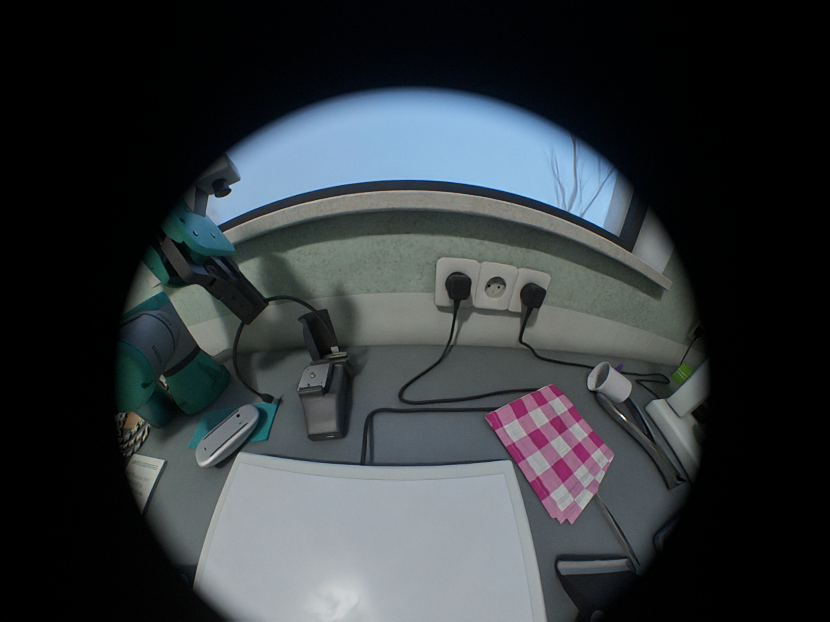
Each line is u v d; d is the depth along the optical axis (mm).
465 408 236
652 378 300
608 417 221
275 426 215
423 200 171
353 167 210
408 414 235
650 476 139
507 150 176
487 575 89
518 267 248
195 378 206
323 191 223
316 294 280
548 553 113
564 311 298
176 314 164
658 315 257
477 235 218
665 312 245
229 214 219
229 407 233
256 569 80
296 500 124
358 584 86
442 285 270
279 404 242
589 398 252
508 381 280
